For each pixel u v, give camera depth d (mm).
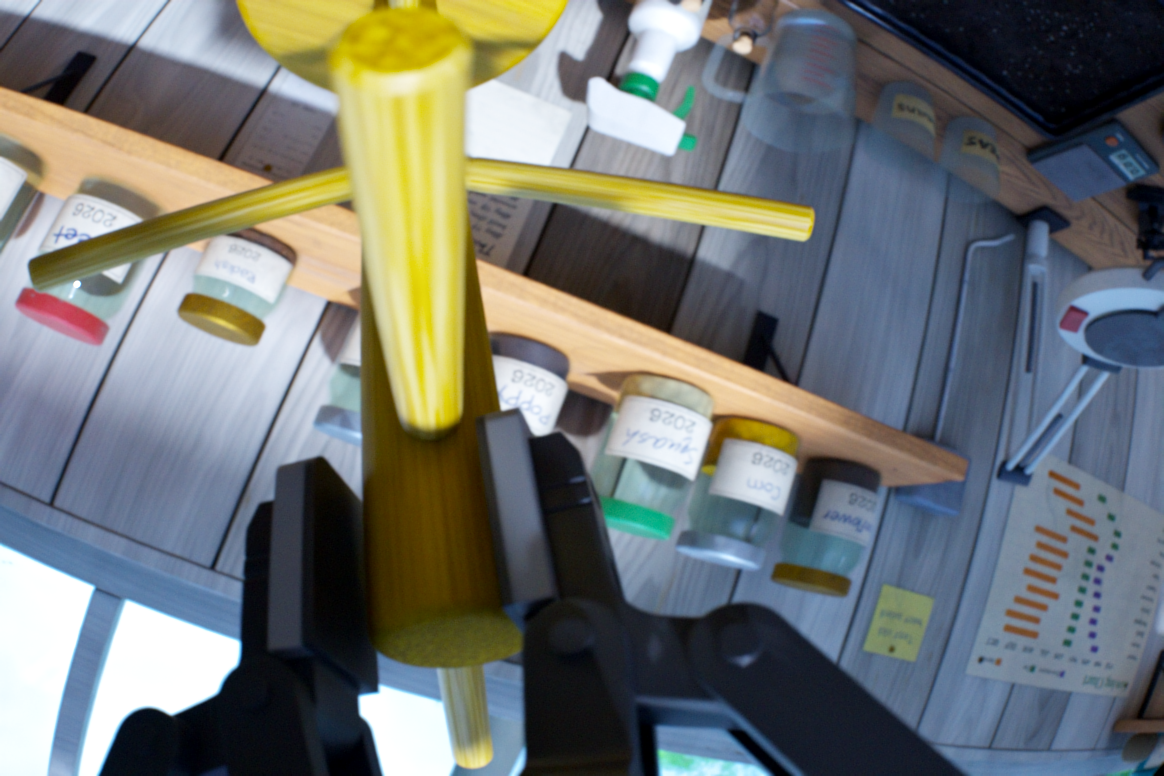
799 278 818
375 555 122
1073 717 846
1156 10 456
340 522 129
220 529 613
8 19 620
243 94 683
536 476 120
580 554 109
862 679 756
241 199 195
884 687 762
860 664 758
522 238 736
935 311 869
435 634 116
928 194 902
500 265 723
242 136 676
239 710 97
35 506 568
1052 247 963
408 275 80
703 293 780
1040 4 544
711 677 88
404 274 80
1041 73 627
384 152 61
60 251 179
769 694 84
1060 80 624
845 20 720
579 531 112
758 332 784
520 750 3807
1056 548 870
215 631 626
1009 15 577
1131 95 576
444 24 57
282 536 118
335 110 705
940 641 793
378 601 116
